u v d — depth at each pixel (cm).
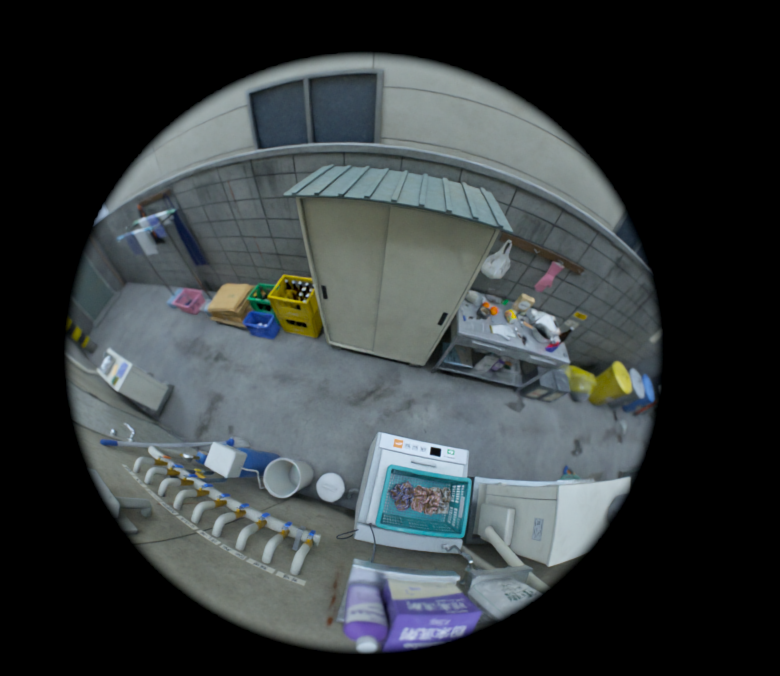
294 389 201.7
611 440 163.2
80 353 169.3
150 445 73.4
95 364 198.7
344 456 170.3
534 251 122.8
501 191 99.5
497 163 114.6
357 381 208.6
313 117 114.6
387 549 77.7
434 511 76.8
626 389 139.9
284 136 130.8
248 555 42.1
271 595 28.0
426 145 121.4
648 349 126.9
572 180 93.1
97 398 85.1
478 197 92.7
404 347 189.5
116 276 276.2
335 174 101.6
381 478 90.0
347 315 173.9
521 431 181.3
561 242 108.2
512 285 156.3
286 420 184.8
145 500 32.4
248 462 110.3
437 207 79.9
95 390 97.3
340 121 116.7
